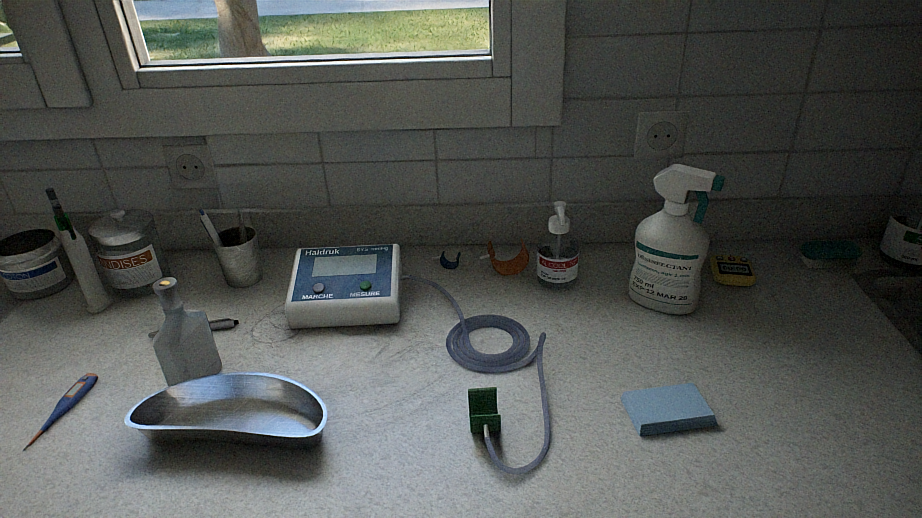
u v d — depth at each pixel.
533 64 0.968
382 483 0.709
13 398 0.855
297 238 1.164
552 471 0.713
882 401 0.783
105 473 0.738
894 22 0.940
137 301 1.045
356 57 0.995
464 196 1.119
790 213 1.098
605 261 1.089
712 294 0.992
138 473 0.736
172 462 0.748
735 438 0.742
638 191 1.101
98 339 0.961
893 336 0.887
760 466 0.706
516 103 1.001
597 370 0.853
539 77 0.978
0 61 0.984
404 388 0.839
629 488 0.689
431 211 1.123
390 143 1.072
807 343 0.882
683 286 0.922
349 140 1.072
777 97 1.005
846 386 0.807
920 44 0.955
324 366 0.885
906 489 0.673
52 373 0.897
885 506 0.656
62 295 1.071
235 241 1.088
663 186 0.884
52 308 1.038
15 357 0.932
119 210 1.021
